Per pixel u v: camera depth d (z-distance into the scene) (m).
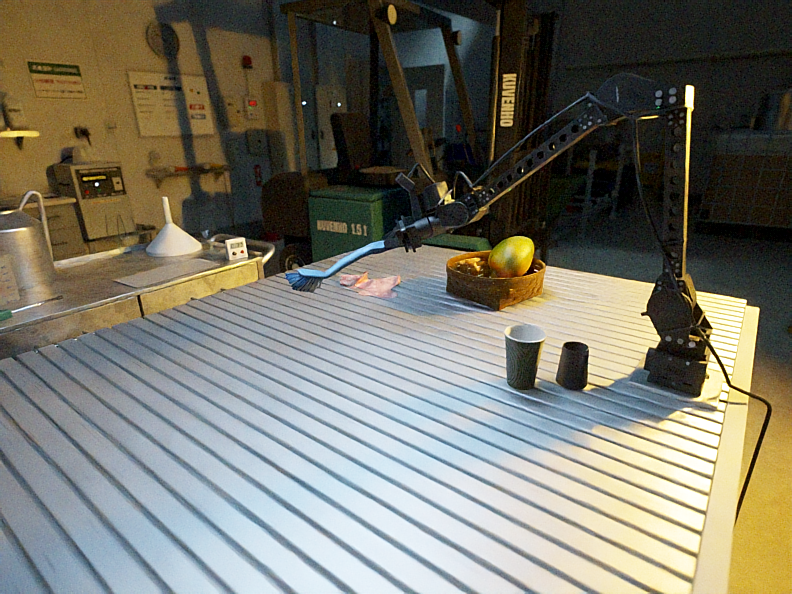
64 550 0.573
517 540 0.578
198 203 5.051
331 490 0.660
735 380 0.930
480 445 0.747
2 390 0.921
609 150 9.883
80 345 1.104
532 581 0.527
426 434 0.784
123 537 0.591
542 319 1.216
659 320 0.869
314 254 3.697
